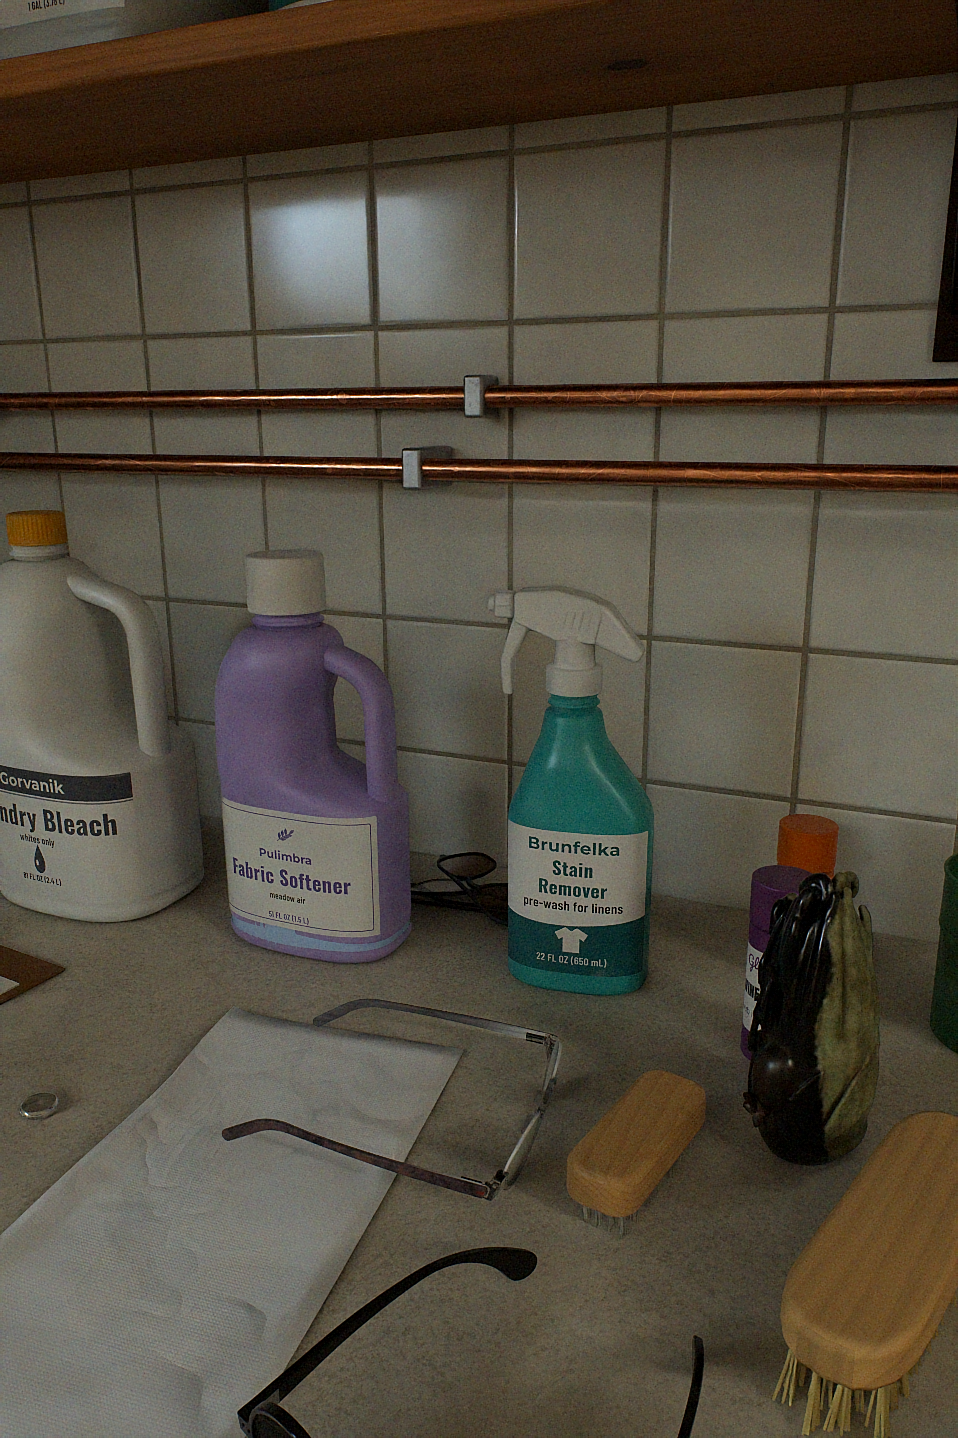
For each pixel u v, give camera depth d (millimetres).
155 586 984
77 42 674
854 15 545
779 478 689
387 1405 415
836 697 762
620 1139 512
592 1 528
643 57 608
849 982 510
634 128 721
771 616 766
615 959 691
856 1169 542
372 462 805
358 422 859
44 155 833
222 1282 472
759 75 642
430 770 914
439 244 795
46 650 771
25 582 773
